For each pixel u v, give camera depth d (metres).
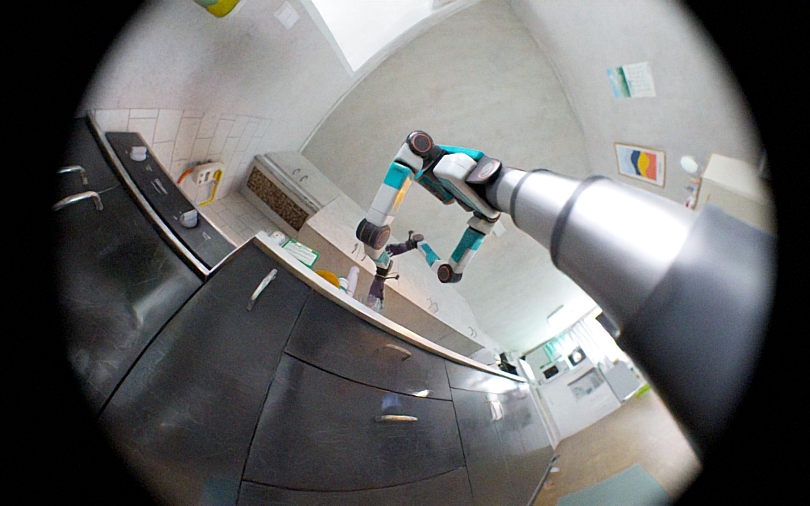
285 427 0.156
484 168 0.355
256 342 0.220
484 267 2.326
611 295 0.098
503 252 2.233
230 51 0.209
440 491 0.191
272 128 0.803
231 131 0.507
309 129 1.241
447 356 0.660
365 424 0.257
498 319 3.019
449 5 0.695
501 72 1.167
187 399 0.073
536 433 0.680
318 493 0.098
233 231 0.742
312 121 1.173
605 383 1.156
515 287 2.618
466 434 0.395
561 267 0.175
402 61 1.107
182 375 0.086
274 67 0.437
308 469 0.123
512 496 0.223
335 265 1.092
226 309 0.205
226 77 0.280
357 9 0.755
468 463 0.298
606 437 0.461
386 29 0.803
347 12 0.759
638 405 0.506
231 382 0.143
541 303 2.987
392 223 1.899
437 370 0.562
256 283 0.289
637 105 0.567
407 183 0.573
